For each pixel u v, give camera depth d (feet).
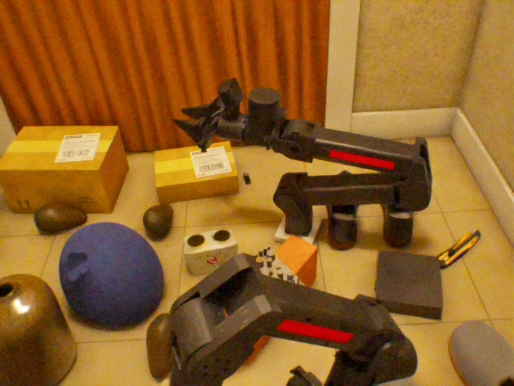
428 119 4.794
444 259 3.735
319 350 3.244
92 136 4.324
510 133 3.847
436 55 4.438
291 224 3.846
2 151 4.805
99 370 3.198
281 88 4.535
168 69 4.381
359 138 3.350
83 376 3.172
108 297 3.243
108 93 4.501
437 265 3.568
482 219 4.061
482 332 3.089
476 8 4.193
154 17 4.098
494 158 4.128
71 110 4.592
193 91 4.520
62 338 3.057
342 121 4.741
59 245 4.026
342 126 4.775
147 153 4.898
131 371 3.185
